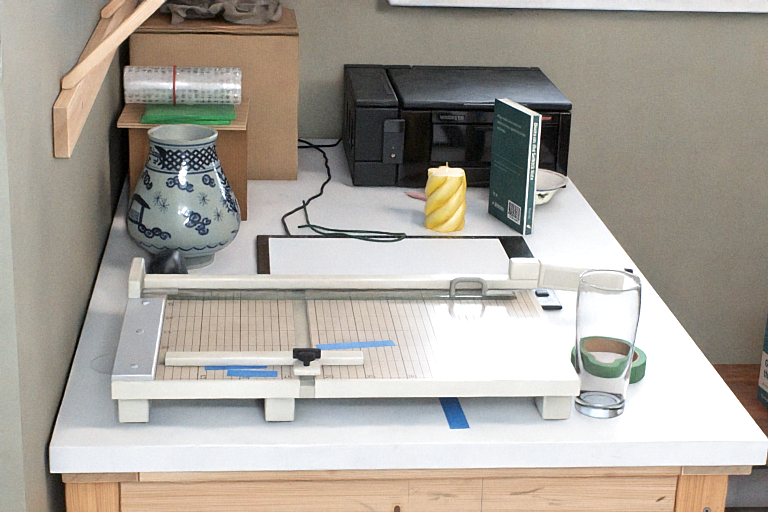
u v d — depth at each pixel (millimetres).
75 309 1970
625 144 3133
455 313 1932
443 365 1764
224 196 2217
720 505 1806
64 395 1796
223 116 2415
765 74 3109
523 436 1731
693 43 3072
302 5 2972
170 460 1682
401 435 1722
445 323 1896
